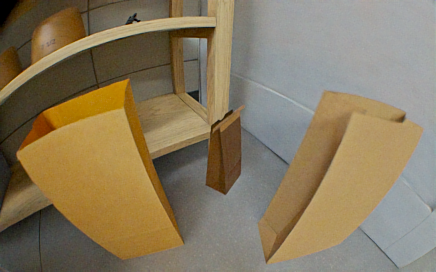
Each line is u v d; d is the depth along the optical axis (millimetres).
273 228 315
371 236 313
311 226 207
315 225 207
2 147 189
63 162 114
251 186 463
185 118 483
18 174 240
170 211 365
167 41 496
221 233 358
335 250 315
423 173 178
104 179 149
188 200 418
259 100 527
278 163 535
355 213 217
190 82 663
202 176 481
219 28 277
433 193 155
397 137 121
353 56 243
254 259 313
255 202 425
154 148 379
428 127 151
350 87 283
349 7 183
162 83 593
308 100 393
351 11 186
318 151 181
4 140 194
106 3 265
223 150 349
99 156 131
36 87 254
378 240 292
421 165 181
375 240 301
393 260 241
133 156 148
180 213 388
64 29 139
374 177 159
